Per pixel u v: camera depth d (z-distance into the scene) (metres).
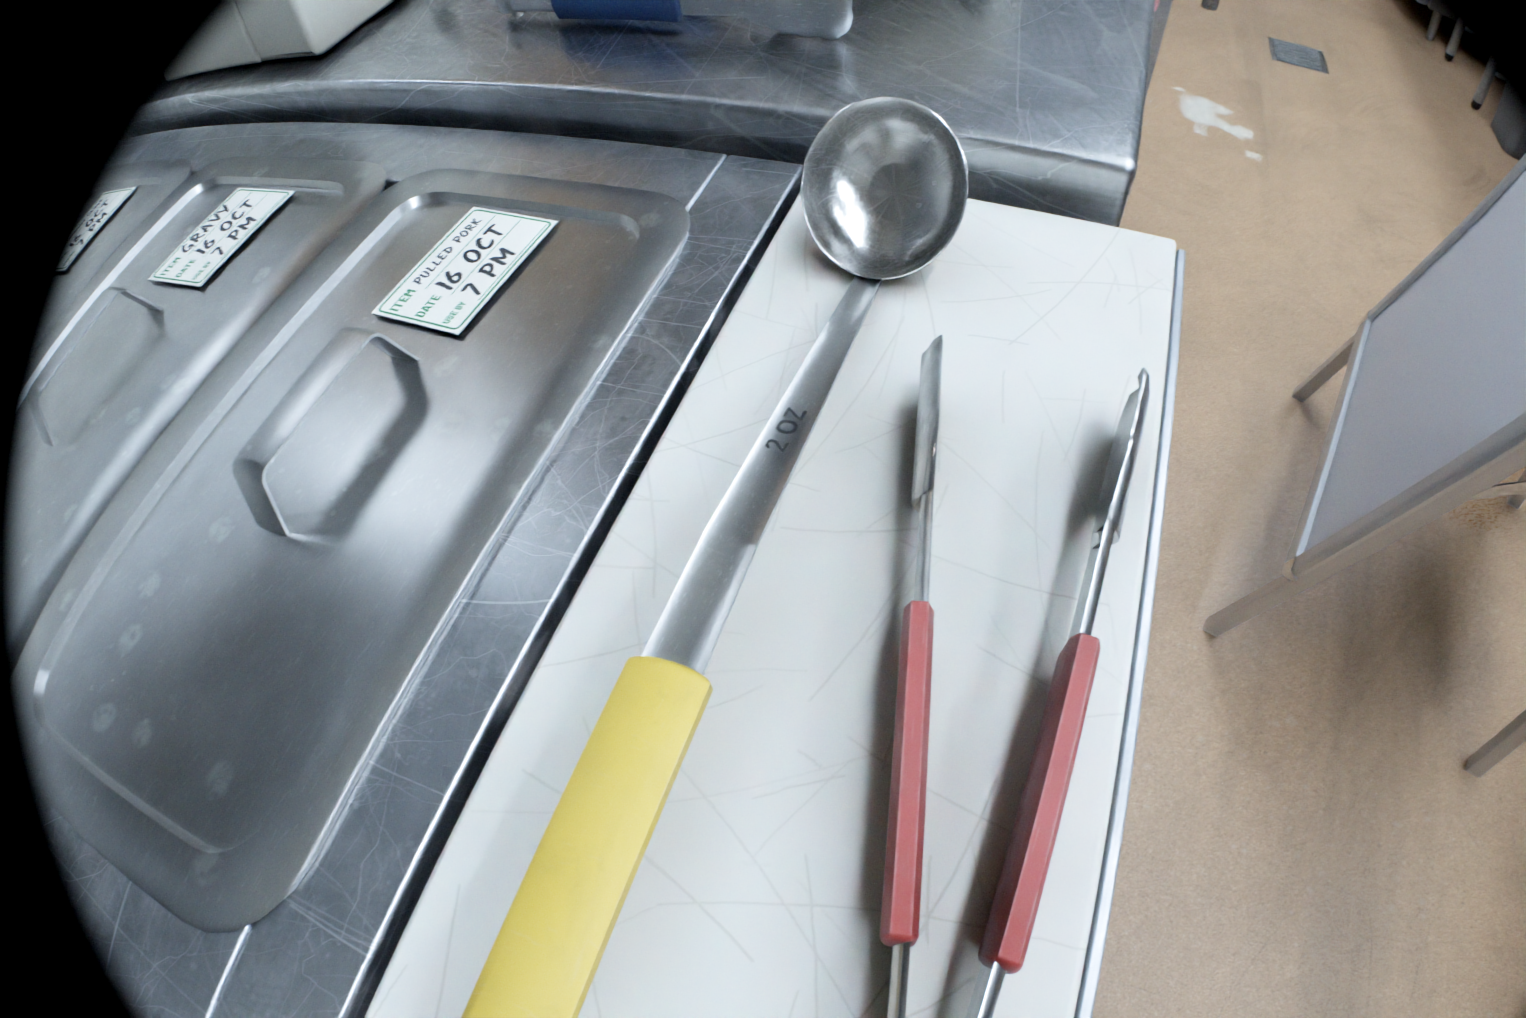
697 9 0.360
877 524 0.233
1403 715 1.071
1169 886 0.970
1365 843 0.980
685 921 0.177
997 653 0.210
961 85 0.329
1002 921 0.155
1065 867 0.181
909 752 0.171
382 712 0.202
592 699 0.207
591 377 0.264
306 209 0.341
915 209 0.291
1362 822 0.995
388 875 0.183
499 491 0.240
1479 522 1.240
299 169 0.355
